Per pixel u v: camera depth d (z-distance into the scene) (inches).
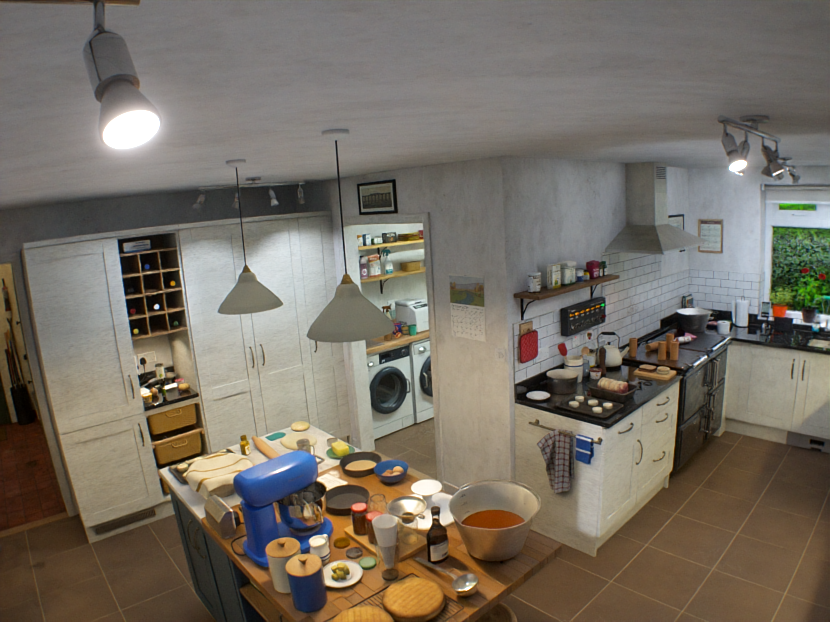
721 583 106.09
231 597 87.35
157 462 163.61
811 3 22.02
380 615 59.51
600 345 159.51
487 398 137.94
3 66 24.07
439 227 139.86
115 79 14.62
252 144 71.84
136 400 139.70
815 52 30.56
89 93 33.47
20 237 132.76
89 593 113.20
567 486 122.60
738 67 36.89
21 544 131.01
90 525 132.61
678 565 114.91
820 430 153.51
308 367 176.38
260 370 164.78
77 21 20.79
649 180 155.40
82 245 126.12
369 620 58.46
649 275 178.05
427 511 83.89
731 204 185.85
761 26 26.61
